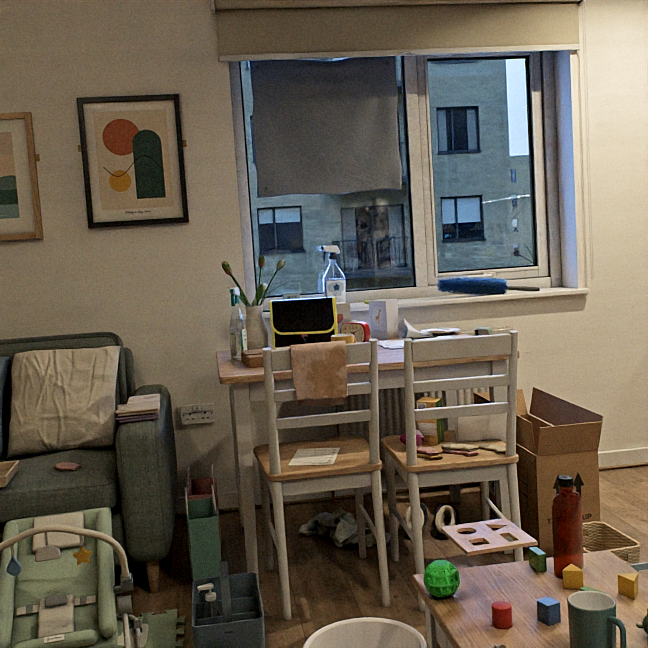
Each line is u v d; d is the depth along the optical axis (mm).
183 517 3618
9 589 2223
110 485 2718
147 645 2440
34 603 2238
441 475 2593
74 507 2686
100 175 3460
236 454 3410
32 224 3436
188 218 3518
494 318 3788
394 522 2957
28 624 2177
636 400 3931
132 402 3047
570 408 3174
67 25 3400
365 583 2803
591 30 3738
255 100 3716
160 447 2762
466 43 3639
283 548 2565
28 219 3432
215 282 3583
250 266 3769
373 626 1962
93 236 3489
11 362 3221
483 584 1755
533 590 1710
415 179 3849
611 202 3825
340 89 3762
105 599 2201
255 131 3728
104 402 3113
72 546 2418
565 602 1646
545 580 1754
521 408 3558
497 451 2634
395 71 3805
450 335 3433
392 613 2567
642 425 3947
